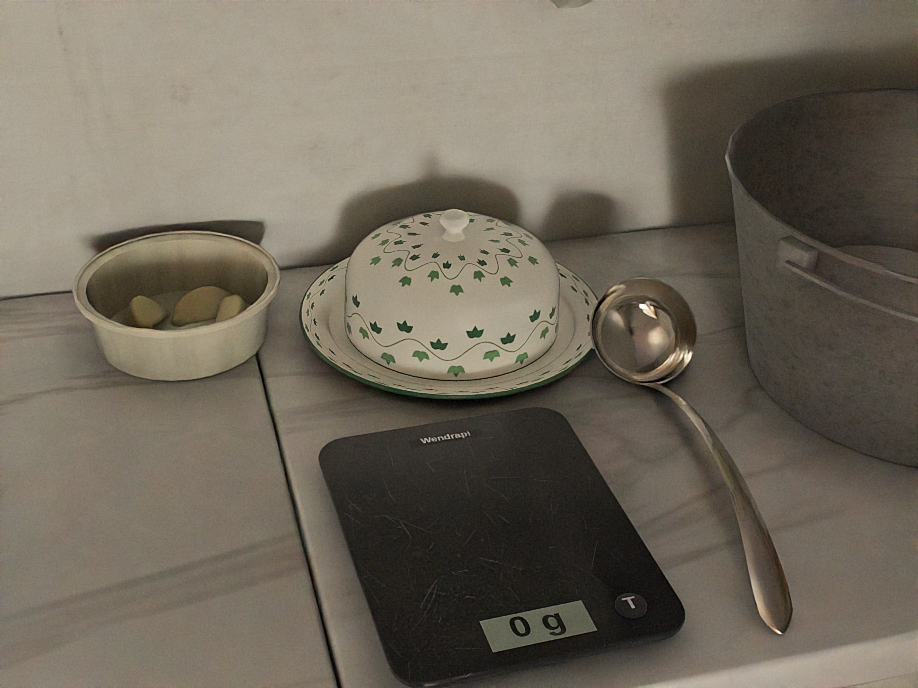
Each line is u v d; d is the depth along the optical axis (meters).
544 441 0.842
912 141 1.009
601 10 1.015
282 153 1.009
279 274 0.951
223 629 0.718
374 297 0.912
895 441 0.845
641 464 0.853
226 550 0.772
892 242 1.038
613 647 0.693
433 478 0.807
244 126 0.989
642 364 0.945
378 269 0.923
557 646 0.690
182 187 1.002
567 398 0.915
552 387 0.926
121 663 0.694
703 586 0.757
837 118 0.996
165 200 1.004
